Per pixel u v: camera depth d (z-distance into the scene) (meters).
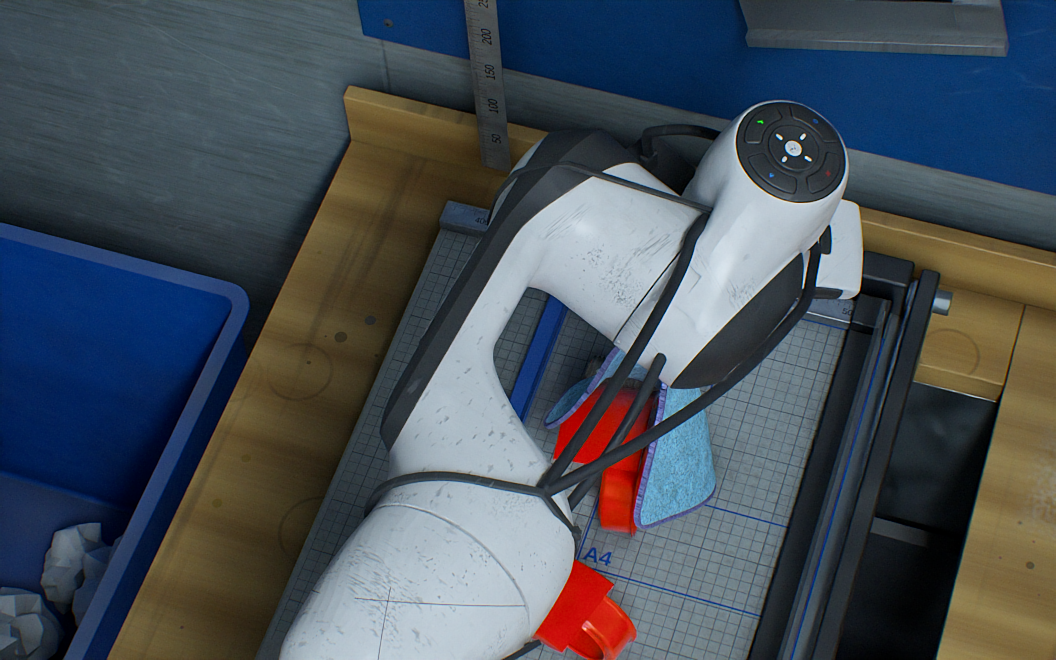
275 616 1.827
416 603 1.092
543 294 1.992
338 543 1.862
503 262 1.251
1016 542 1.891
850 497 1.862
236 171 2.367
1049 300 2.006
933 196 2.001
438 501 1.132
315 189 2.344
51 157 2.474
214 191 2.418
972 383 1.993
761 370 1.936
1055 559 1.881
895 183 2.004
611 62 1.968
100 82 2.309
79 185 2.506
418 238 2.100
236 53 2.181
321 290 2.072
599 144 1.299
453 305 1.225
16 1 2.234
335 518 1.874
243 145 2.319
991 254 1.978
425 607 1.092
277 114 2.248
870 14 1.753
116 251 2.609
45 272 2.454
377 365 2.023
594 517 1.863
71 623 2.802
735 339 1.277
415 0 1.988
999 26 1.716
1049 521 1.901
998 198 1.972
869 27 1.767
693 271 1.274
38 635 2.714
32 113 2.408
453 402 1.180
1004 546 1.890
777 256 1.281
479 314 1.225
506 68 2.028
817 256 1.374
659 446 1.670
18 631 2.707
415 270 2.080
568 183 1.280
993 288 2.019
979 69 1.814
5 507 2.901
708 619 1.806
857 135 1.938
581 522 1.861
